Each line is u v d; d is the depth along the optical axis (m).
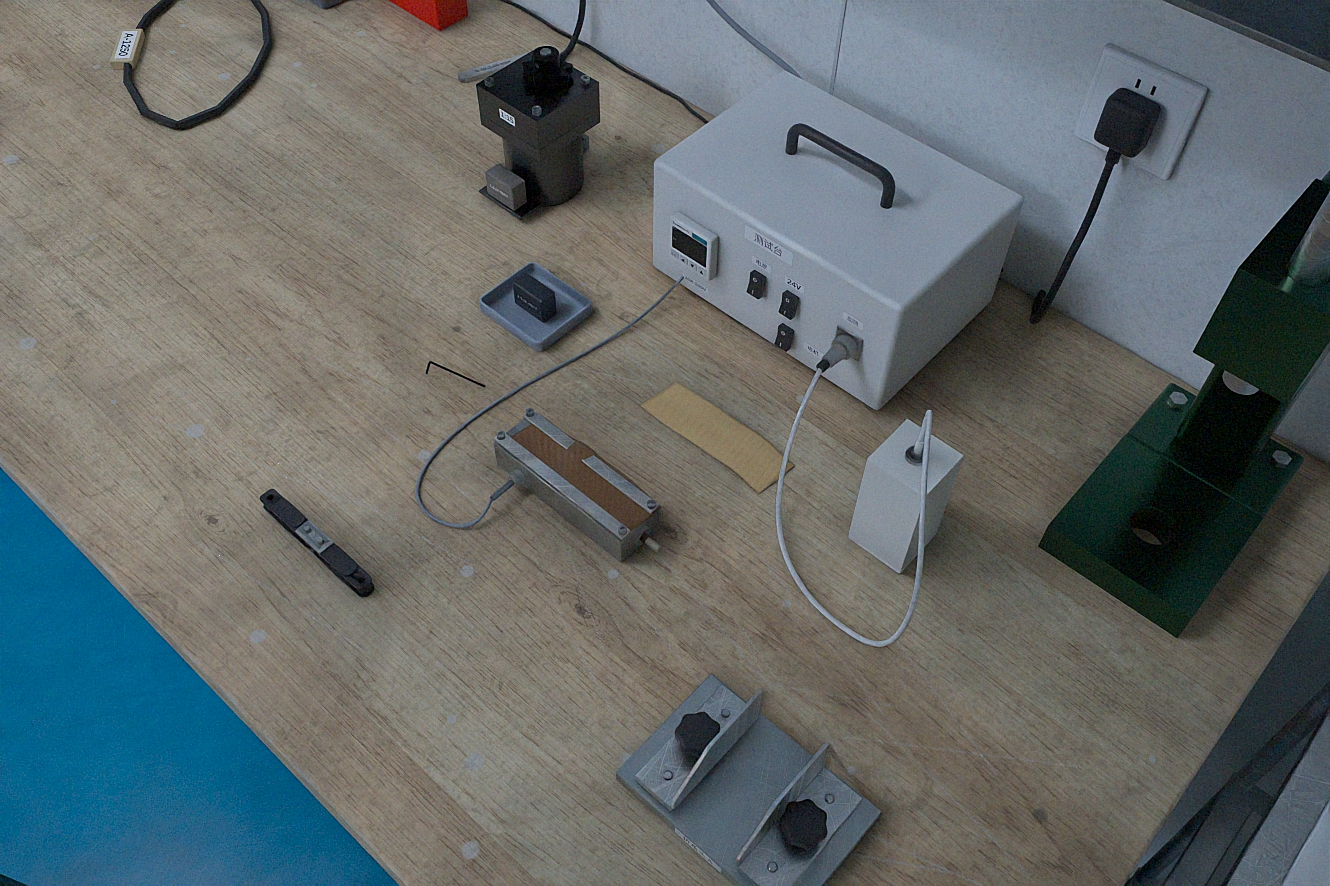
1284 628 0.898
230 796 1.702
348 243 1.134
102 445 0.983
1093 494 0.933
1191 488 0.939
